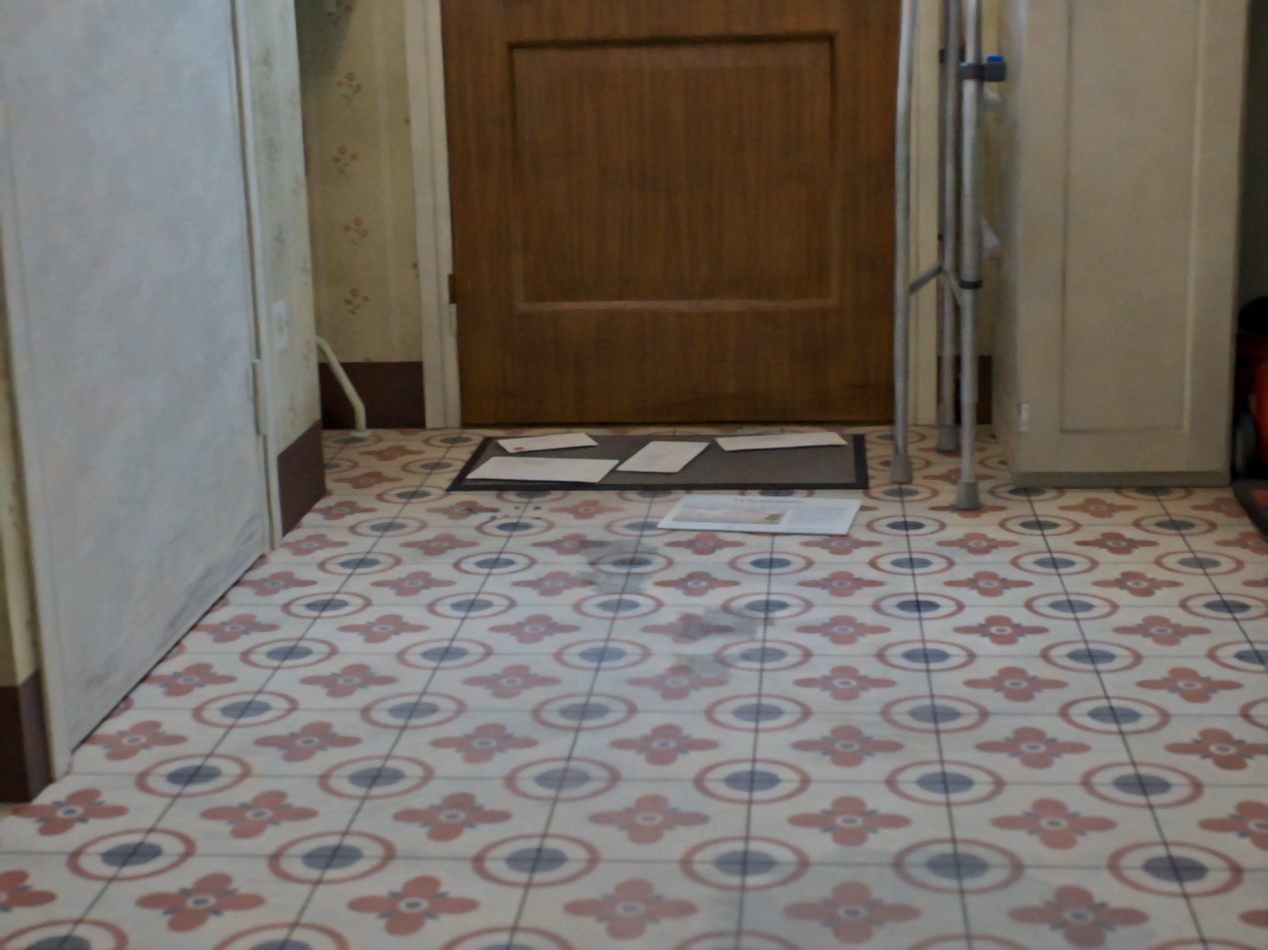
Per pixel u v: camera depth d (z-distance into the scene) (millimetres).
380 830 1999
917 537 2976
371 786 2109
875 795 2048
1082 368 3176
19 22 2075
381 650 2540
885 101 3578
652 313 3710
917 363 3685
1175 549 2877
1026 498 3176
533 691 2377
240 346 2855
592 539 3016
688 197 3660
